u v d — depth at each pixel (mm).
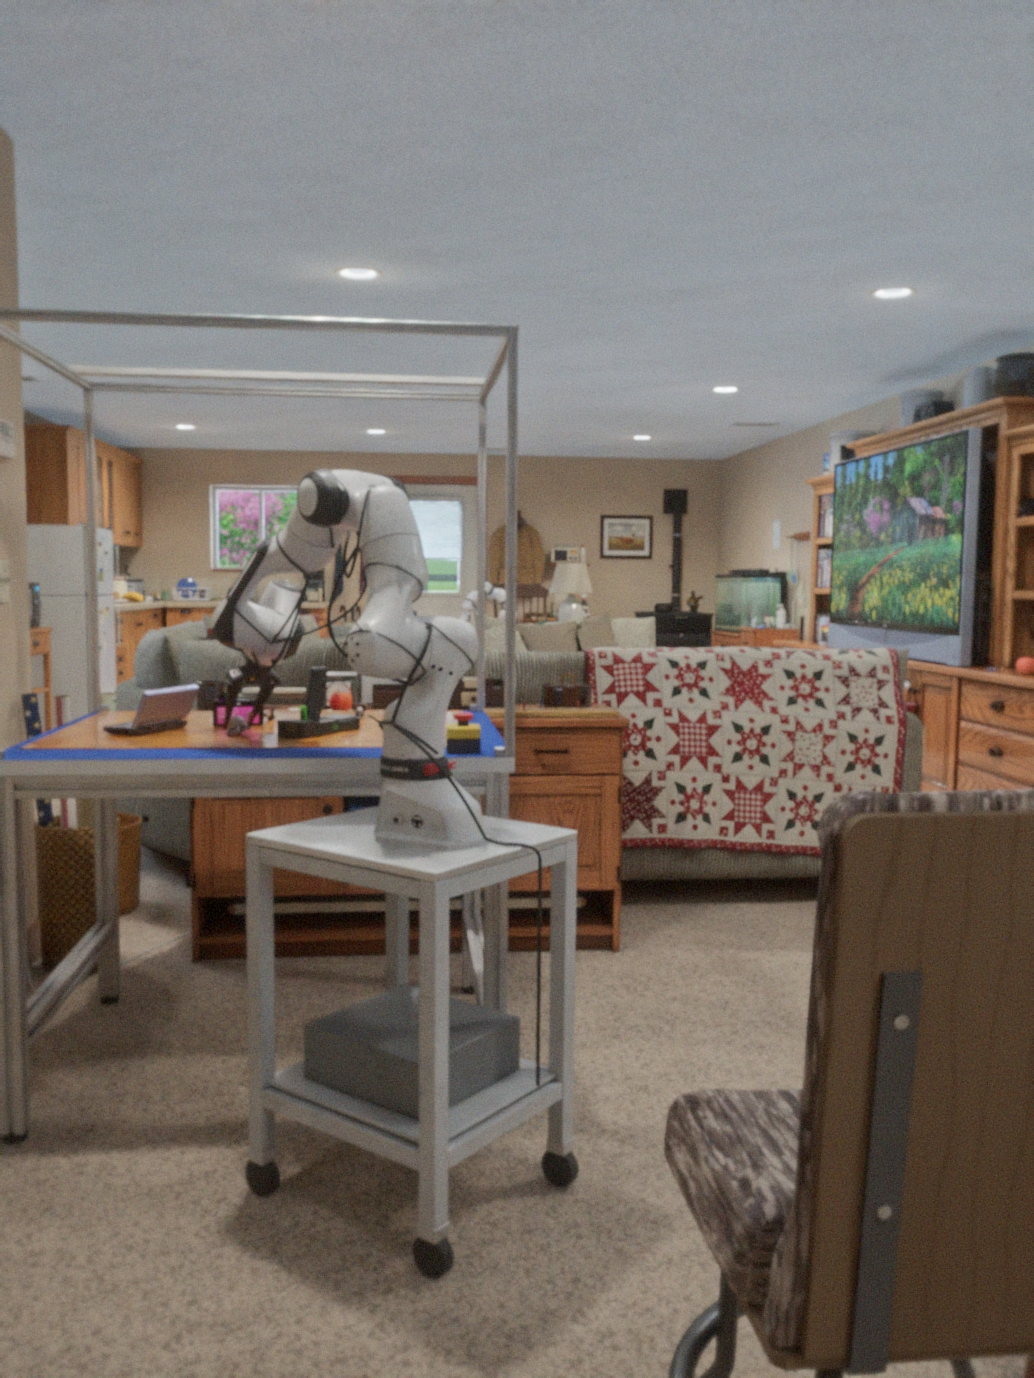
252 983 2086
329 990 3193
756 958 3501
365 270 4615
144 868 4520
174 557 10954
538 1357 1693
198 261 4491
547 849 2051
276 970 3353
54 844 3256
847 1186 972
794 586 9334
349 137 3222
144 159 3409
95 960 2860
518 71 2797
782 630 9019
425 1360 1685
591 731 3449
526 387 7305
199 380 7172
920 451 6028
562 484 11270
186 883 4232
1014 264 4434
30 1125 2395
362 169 3470
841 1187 971
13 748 2385
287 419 8866
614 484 11323
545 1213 2077
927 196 3668
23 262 4537
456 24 2566
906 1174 976
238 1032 2892
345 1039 2041
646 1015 3031
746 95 2923
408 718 2021
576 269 4549
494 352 6204
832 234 4070
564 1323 1771
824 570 7975
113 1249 1956
